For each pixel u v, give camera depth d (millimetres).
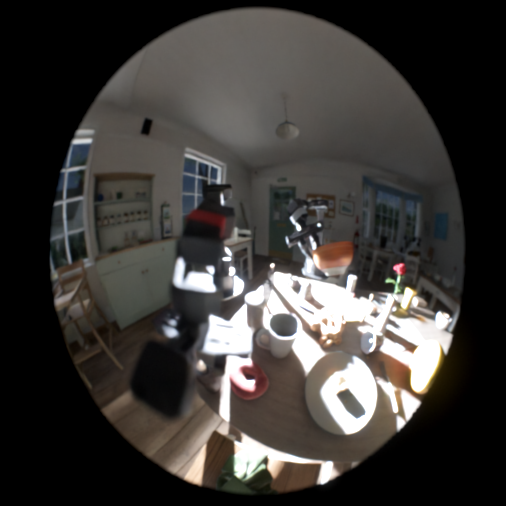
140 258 918
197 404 373
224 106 1030
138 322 819
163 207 1212
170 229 1362
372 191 2086
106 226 508
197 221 117
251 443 189
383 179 1565
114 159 432
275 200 3385
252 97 912
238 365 198
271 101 976
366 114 557
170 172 1330
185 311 87
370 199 2200
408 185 1038
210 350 99
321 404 104
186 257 106
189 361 52
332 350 226
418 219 1039
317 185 2674
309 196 2849
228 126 1516
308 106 936
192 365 52
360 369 133
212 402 122
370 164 1629
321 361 196
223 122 1388
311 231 361
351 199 2267
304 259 3264
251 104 1046
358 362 151
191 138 1458
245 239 2055
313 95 716
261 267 2923
